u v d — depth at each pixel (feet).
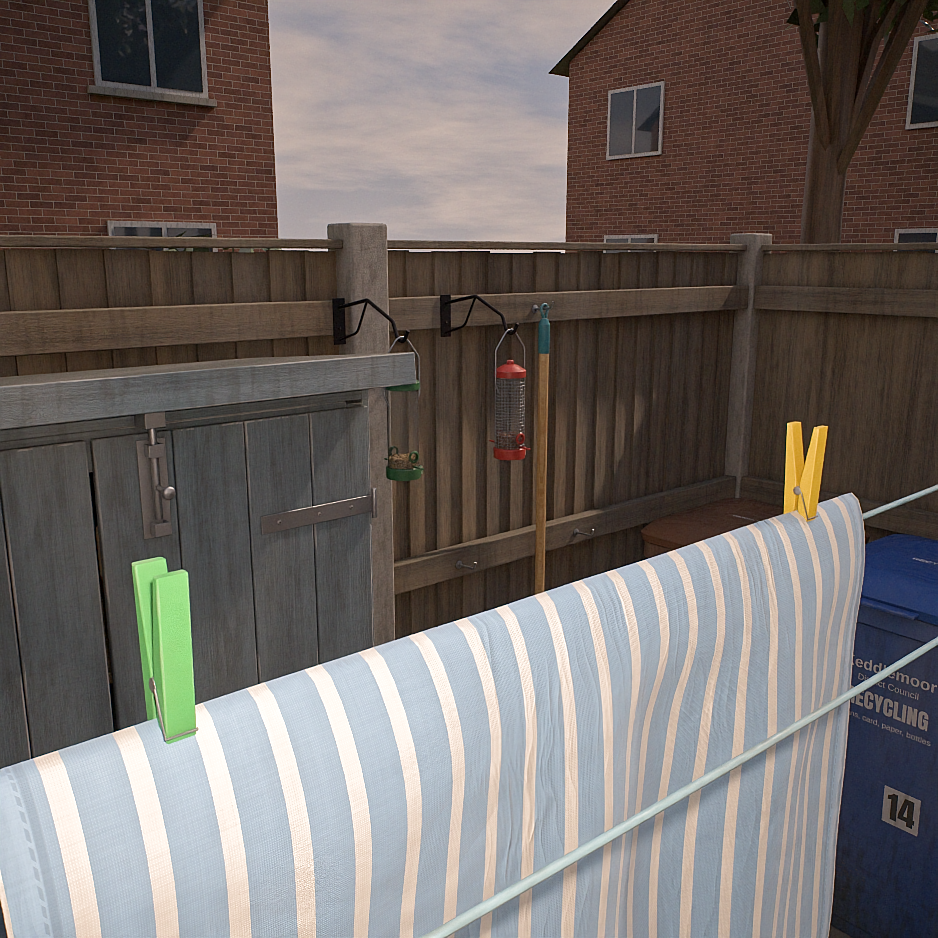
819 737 1.743
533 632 1.178
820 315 9.499
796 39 44.117
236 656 4.583
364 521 4.954
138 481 4.103
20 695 3.928
